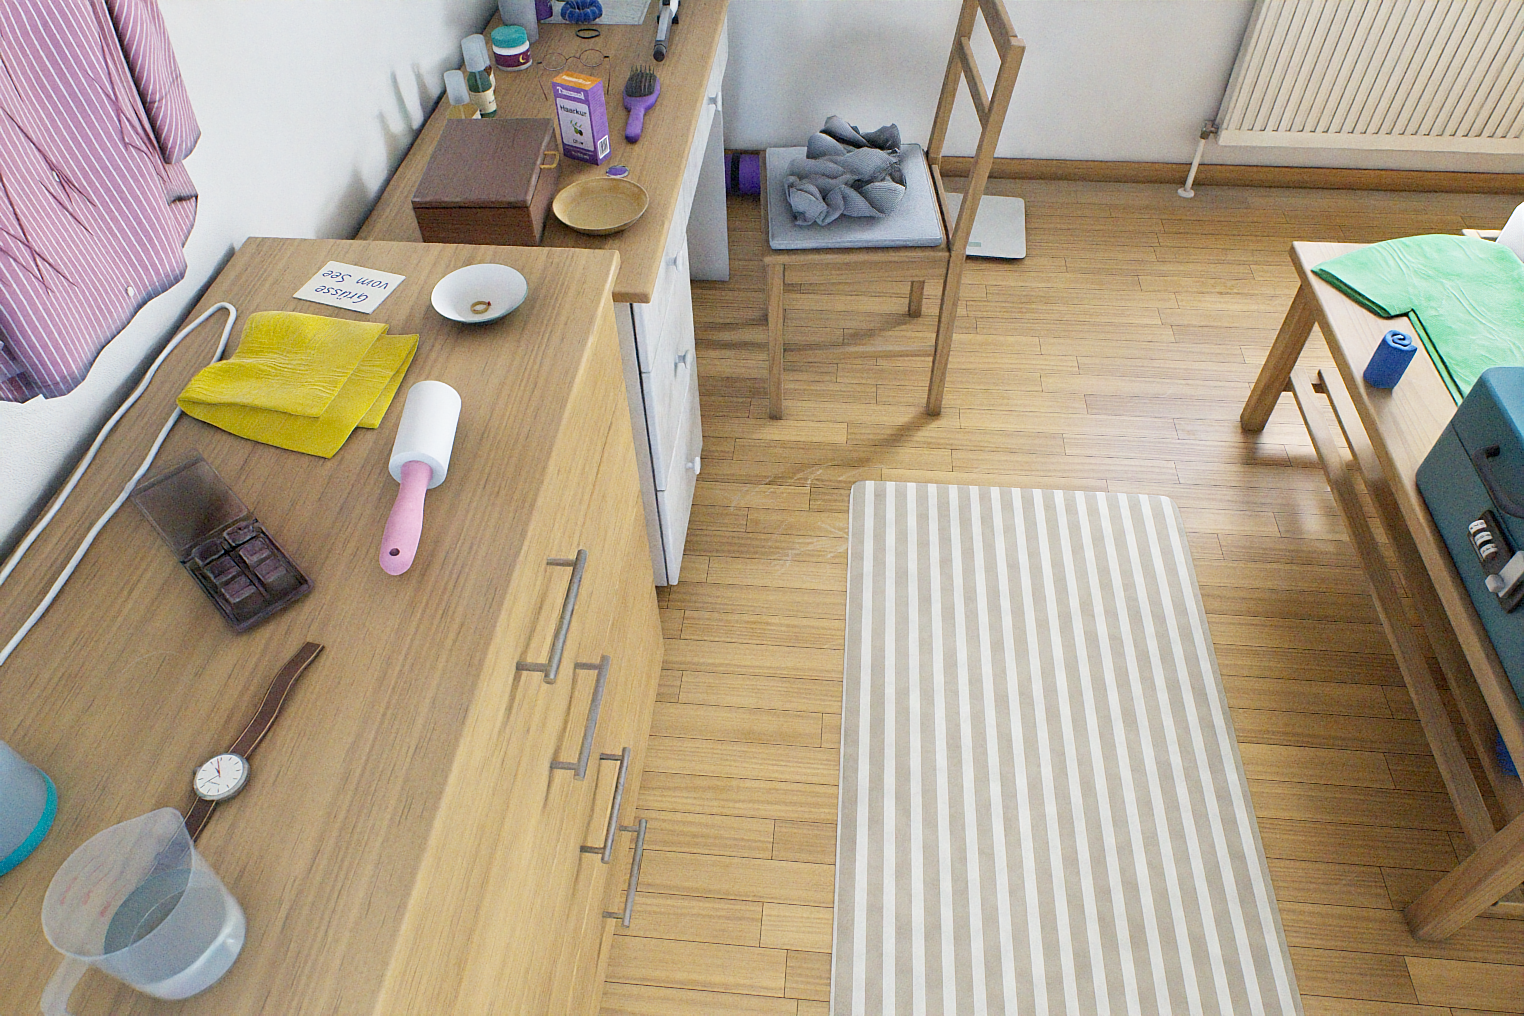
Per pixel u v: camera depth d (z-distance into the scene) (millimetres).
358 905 712
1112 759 1777
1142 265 2763
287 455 1014
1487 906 1461
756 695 1881
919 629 1967
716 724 1842
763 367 2504
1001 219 2881
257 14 1300
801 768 1781
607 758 1357
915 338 2570
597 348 1219
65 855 740
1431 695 1681
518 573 913
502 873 959
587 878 1326
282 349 1108
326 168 1492
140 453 1019
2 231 756
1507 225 2138
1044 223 2907
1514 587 1328
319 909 711
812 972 1553
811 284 2730
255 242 1268
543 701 1068
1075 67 2825
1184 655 1918
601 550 1301
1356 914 1598
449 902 822
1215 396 2407
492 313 1150
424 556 924
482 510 960
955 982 1535
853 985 1534
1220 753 1781
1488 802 1719
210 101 1214
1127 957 1555
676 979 1550
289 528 949
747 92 2962
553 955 1170
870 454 2296
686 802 1742
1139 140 2963
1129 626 1964
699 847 1688
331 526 950
